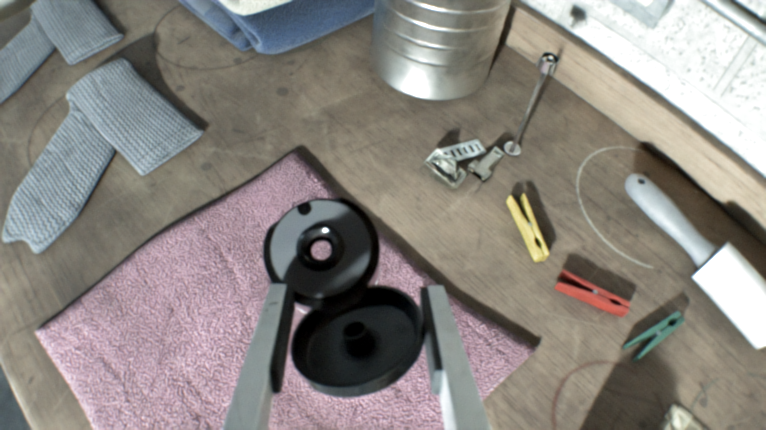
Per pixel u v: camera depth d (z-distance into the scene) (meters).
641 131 0.593
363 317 0.136
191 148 0.530
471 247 0.494
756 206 0.518
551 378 0.426
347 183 0.523
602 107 0.619
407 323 0.130
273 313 0.126
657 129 0.574
